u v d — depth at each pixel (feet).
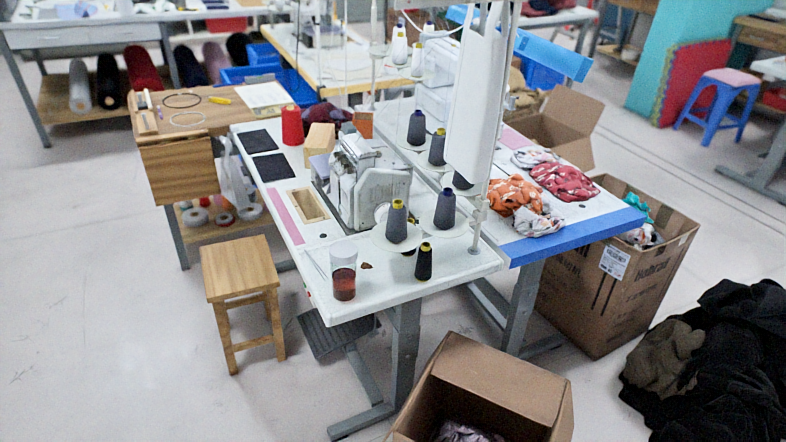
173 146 6.623
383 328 7.212
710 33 12.907
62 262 8.108
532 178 5.930
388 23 16.613
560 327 7.251
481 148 3.996
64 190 9.782
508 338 6.335
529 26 11.860
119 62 15.646
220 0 11.833
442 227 4.291
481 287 6.601
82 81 11.810
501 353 5.179
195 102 7.533
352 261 3.893
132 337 6.921
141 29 10.639
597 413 6.240
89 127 11.990
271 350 6.818
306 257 4.618
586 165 9.784
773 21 12.479
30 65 15.053
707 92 13.448
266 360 6.681
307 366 6.626
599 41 19.301
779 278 8.490
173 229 7.552
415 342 5.408
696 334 5.818
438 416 6.084
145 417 5.965
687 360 5.918
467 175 4.183
